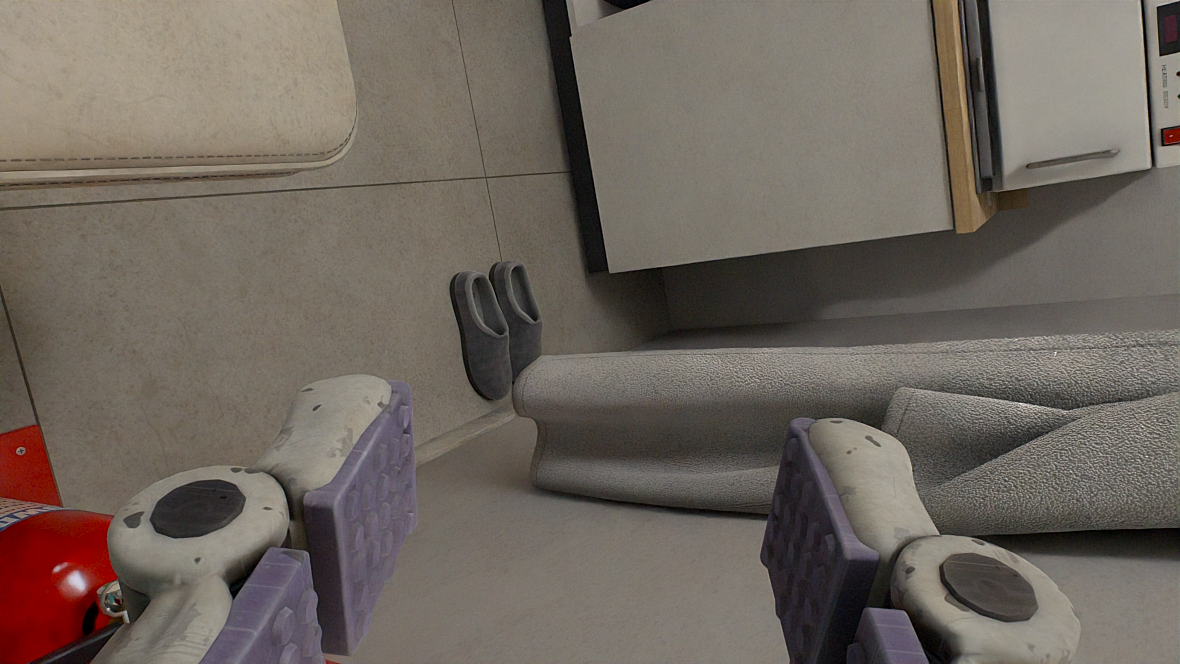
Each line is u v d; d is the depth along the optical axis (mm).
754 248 1570
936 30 1300
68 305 933
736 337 1949
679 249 1665
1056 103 1323
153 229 1023
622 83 1655
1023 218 1693
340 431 82
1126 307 1527
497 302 1582
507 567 827
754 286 2074
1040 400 696
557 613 709
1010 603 64
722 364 855
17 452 864
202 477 73
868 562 71
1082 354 690
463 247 1523
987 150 1365
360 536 79
